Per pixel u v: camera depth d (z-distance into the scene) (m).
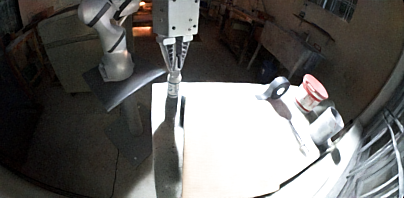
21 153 0.488
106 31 0.395
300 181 0.191
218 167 0.233
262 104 0.378
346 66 0.762
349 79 0.742
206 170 0.222
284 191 0.179
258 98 0.392
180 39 0.251
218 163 0.239
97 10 0.314
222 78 1.741
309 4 1.045
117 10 0.360
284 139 0.300
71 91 1.084
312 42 1.203
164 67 1.711
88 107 1.114
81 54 0.843
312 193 0.159
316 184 0.172
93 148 0.871
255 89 0.423
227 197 0.193
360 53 0.532
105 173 0.771
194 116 0.295
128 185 0.759
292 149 0.280
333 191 0.141
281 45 1.231
